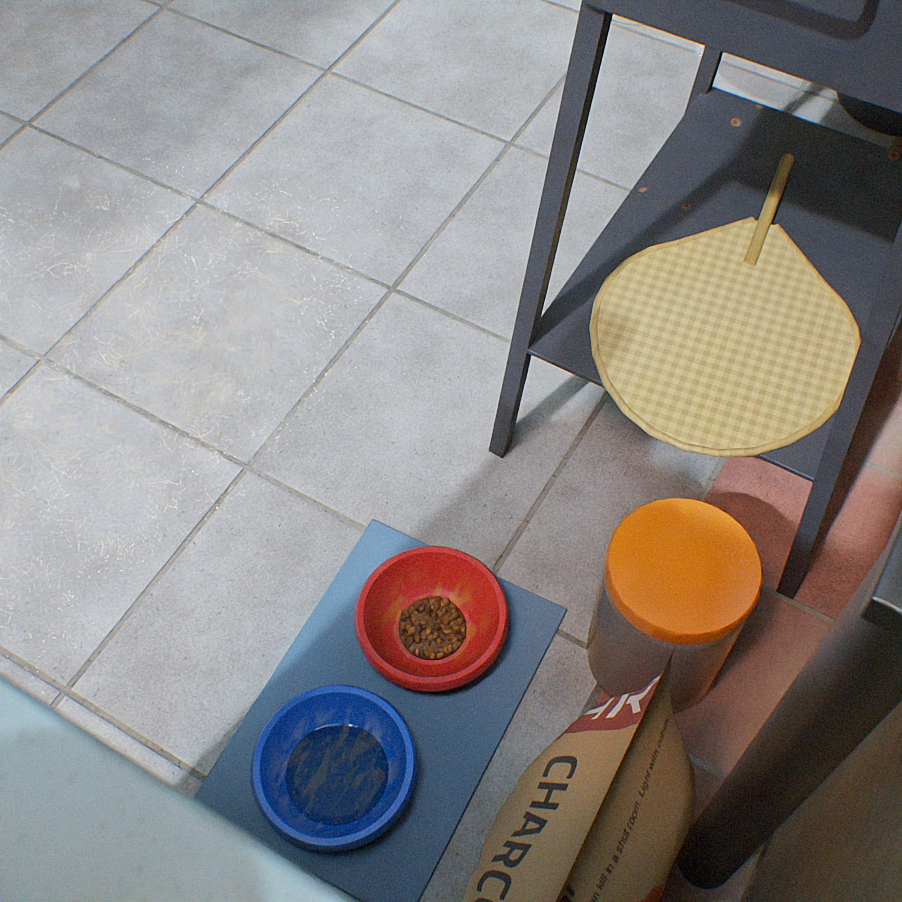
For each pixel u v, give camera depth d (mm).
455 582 1106
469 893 709
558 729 1043
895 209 1134
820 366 1018
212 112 1518
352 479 1196
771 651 1084
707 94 1233
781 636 1092
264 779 978
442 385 1263
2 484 1198
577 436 1225
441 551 1092
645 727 685
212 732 1046
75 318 1323
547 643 1086
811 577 1126
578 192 1428
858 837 625
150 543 1154
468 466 1203
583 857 641
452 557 1092
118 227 1403
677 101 1520
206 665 1082
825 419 987
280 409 1248
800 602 1113
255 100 1531
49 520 1173
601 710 739
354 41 1598
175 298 1338
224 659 1085
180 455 1215
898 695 549
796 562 1062
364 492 1187
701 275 1079
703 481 1190
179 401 1255
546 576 1131
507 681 1066
